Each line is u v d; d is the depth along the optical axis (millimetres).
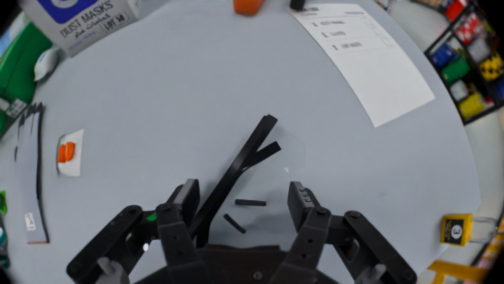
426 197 143
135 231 84
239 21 205
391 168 154
